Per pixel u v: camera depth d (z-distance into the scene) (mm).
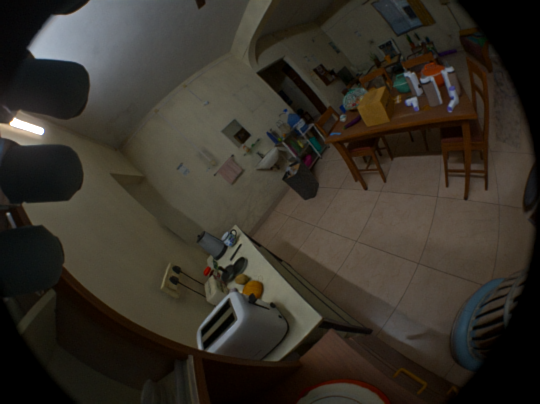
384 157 1563
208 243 1121
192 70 1986
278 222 2501
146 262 672
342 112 3411
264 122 2699
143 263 644
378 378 123
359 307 830
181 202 2324
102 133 1267
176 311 536
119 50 629
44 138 317
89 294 107
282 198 2963
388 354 290
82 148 800
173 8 628
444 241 583
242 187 2672
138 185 2032
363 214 1372
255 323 339
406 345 389
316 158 2781
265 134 2729
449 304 330
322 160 2766
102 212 630
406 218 960
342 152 1351
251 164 2691
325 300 969
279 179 2914
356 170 1414
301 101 4991
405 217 973
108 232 572
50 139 382
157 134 2063
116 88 986
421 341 331
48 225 223
